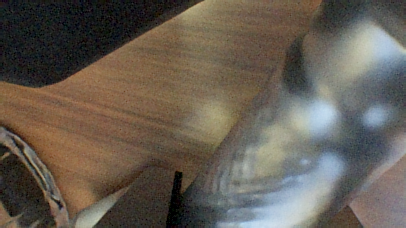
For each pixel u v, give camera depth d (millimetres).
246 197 114
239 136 115
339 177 100
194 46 195
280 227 114
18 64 88
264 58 179
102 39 102
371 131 92
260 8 171
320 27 91
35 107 278
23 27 87
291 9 164
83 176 281
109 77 231
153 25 114
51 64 93
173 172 147
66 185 296
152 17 112
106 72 230
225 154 120
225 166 118
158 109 221
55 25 92
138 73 219
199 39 192
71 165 283
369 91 85
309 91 95
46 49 92
